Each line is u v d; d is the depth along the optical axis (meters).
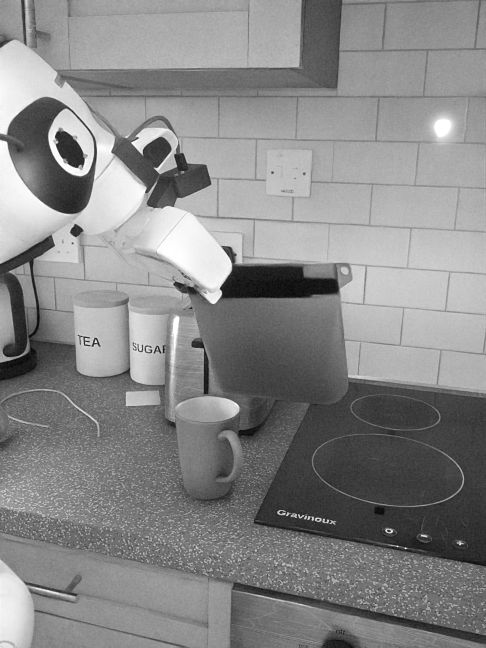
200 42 0.872
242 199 1.250
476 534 0.765
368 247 1.206
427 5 1.075
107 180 0.598
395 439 1.004
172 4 0.876
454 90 1.097
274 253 1.260
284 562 0.717
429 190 1.150
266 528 0.779
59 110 0.520
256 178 1.232
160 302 1.220
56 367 1.303
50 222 0.516
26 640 0.369
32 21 0.887
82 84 1.188
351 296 1.240
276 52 0.847
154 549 0.759
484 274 1.160
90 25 0.908
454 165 1.127
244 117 1.208
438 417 1.088
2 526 0.818
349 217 1.202
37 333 1.467
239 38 0.856
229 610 0.801
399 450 0.969
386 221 1.185
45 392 1.175
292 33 0.835
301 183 1.201
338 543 0.752
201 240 0.612
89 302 1.212
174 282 0.754
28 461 0.926
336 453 0.956
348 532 0.764
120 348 1.256
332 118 1.164
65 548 0.851
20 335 1.182
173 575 0.822
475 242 1.151
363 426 1.048
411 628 0.688
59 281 1.415
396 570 0.707
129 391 1.188
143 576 0.836
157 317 1.179
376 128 1.148
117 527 0.775
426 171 1.143
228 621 0.806
